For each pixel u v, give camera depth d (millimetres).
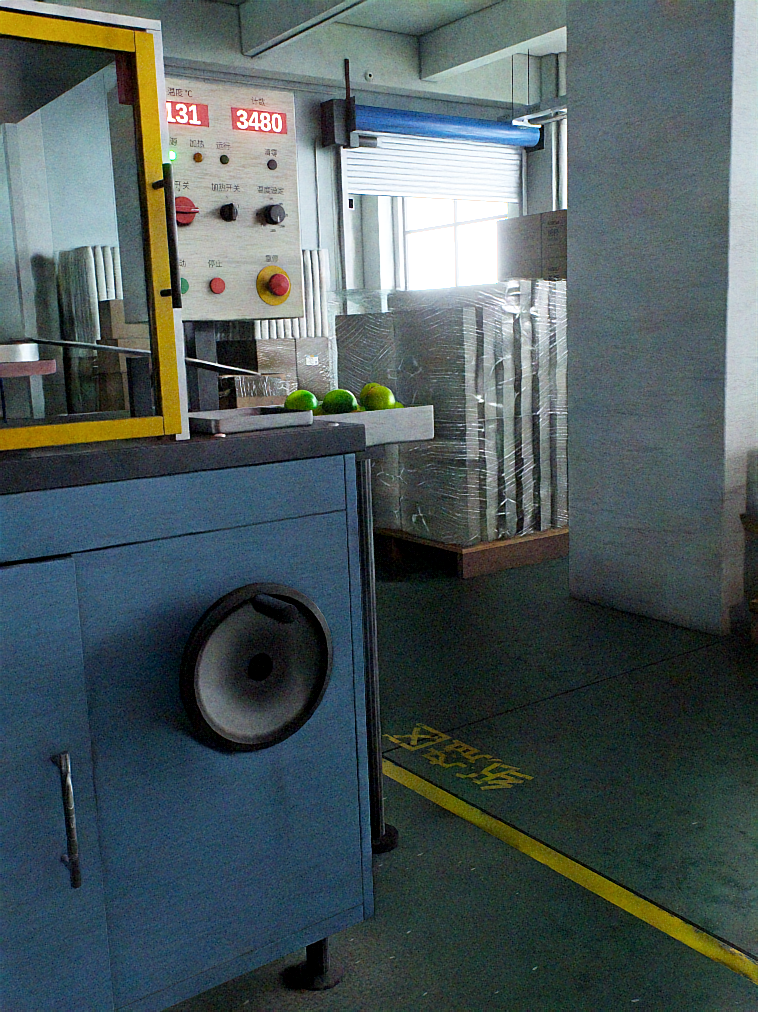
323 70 11571
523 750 2393
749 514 3200
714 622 3199
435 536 4222
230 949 1414
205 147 1744
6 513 1167
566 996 1514
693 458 3184
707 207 3028
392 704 2721
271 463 1364
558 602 3659
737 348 3066
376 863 1911
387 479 4476
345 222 12216
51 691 1202
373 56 11935
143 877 1323
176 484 1286
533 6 10721
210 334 1876
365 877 1541
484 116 13379
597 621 3407
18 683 1178
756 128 2996
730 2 2884
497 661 3038
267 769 1415
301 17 9953
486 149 13369
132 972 1330
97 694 1257
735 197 2977
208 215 1761
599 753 2361
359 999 1524
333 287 12331
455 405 4037
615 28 3219
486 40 11350
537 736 2472
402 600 3768
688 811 2067
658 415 3274
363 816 1525
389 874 1870
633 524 3417
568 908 1740
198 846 1365
